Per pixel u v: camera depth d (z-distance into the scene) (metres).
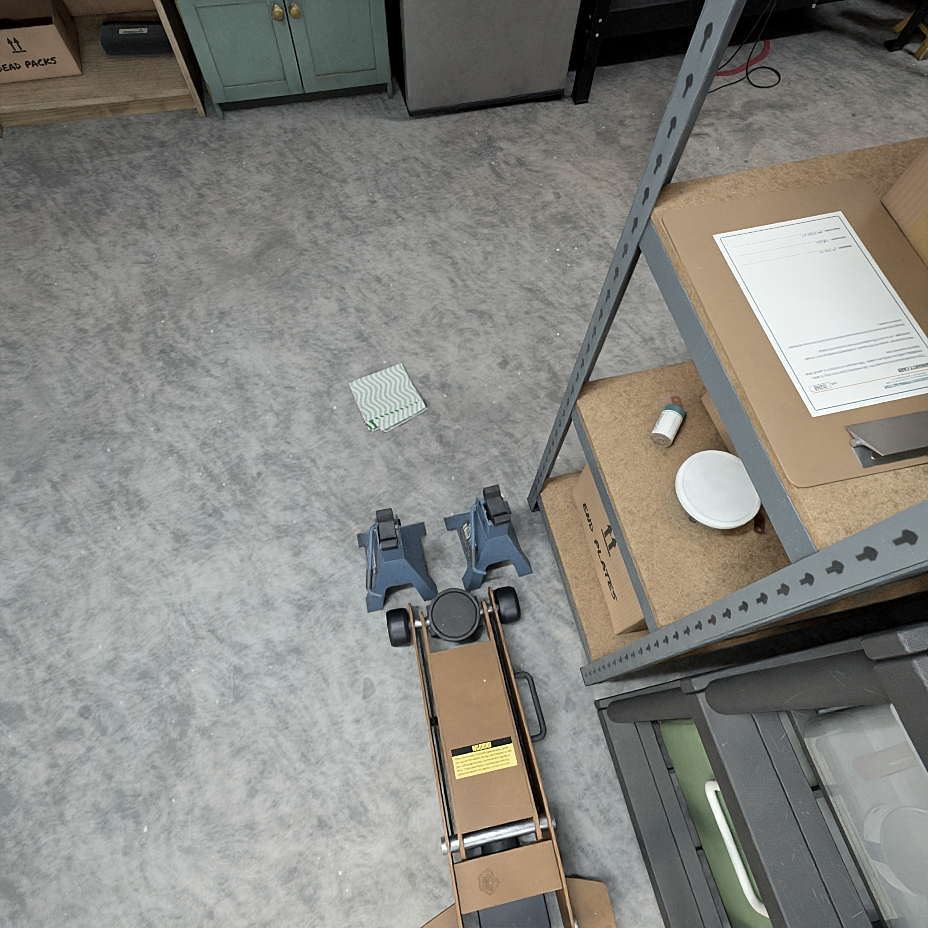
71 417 1.545
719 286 0.585
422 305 1.722
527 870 1.032
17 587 1.365
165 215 1.836
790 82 2.157
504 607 1.291
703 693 0.765
